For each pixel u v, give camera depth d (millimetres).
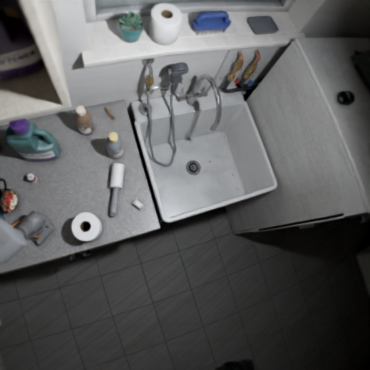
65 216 1038
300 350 2010
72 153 1107
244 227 1893
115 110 1201
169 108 1301
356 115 955
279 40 1060
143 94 1241
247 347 1925
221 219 2135
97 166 1120
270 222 1538
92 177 1103
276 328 2014
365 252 2241
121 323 1769
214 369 1827
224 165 1638
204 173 1594
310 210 1176
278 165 1330
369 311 2251
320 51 997
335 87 964
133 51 880
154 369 1735
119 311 1787
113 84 1084
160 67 1078
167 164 1541
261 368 1904
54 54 482
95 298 1772
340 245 2344
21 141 869
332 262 2280
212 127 1149
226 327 1930
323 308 2151
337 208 1013
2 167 1020
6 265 935
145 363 1733
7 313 1598
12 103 575
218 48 981
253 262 2109
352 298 2242
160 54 913
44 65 608
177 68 983
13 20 504
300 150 1145
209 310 1935
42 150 961
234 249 2099
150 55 901
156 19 818
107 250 1875
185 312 1891
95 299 1770
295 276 2163
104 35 870
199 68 1175
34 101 590
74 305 1725
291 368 1955
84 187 1085
